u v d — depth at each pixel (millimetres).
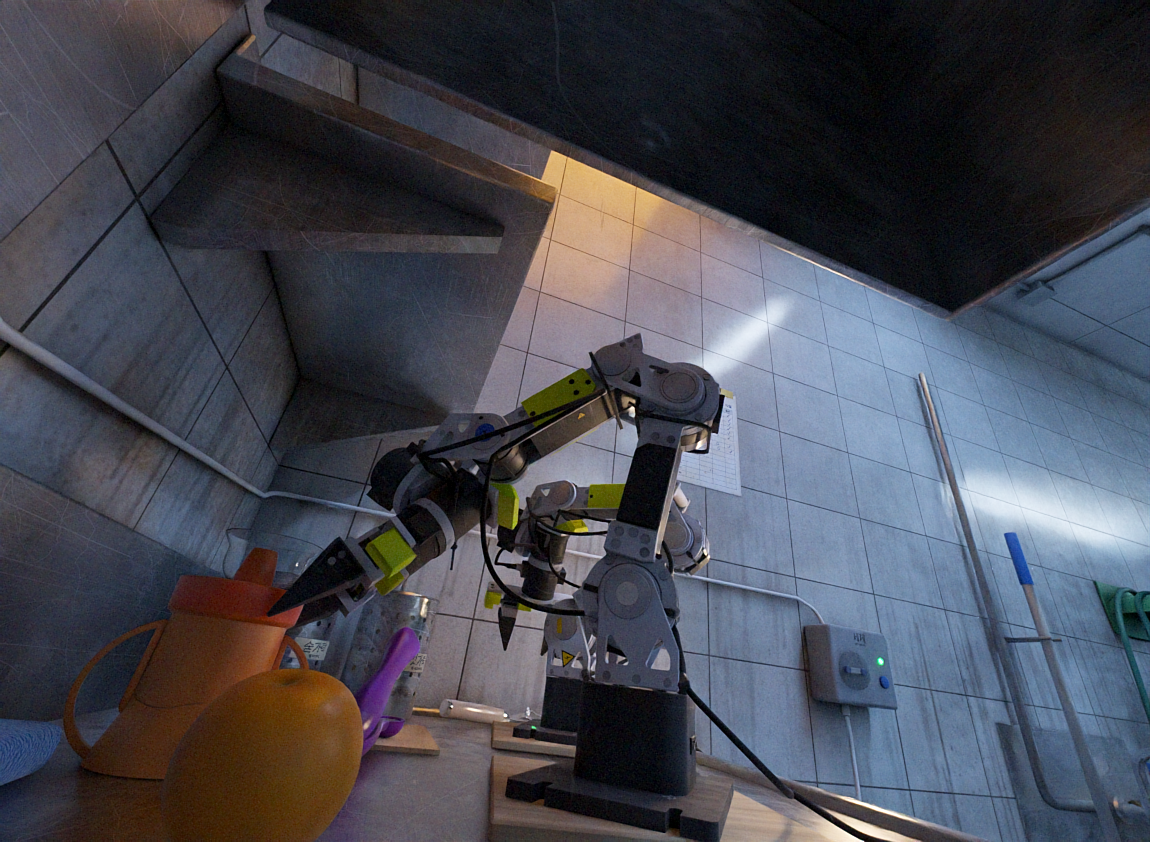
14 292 280
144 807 229
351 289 611
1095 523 1725
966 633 1271
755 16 613
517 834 241
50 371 320
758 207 412
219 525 668
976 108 495
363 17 331
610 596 374
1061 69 424
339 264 574
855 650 1033
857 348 1660
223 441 606
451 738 558
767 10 639
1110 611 1522
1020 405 1897
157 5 228
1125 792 1224
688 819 257
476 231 482
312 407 817
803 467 1318
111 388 381
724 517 1151
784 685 1019
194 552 614
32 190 193
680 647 365
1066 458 1848
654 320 1357
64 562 351
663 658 951
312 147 443
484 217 490
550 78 382
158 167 364
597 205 1486
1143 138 354
